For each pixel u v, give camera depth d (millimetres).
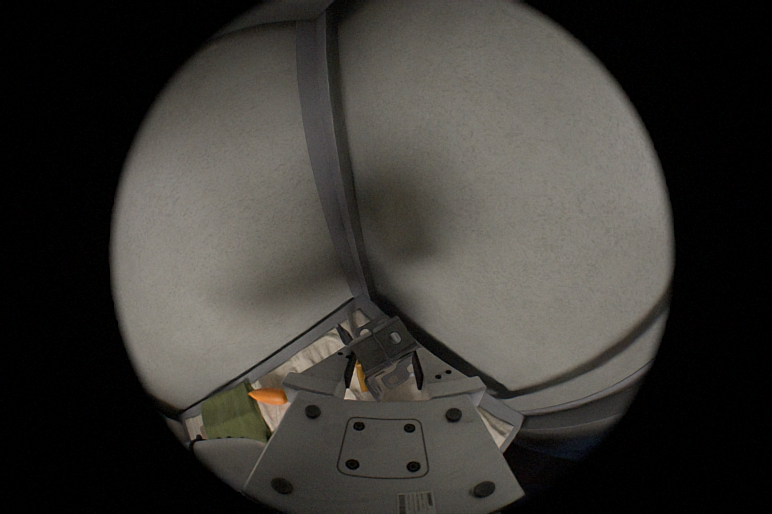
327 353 328
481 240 176
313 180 253
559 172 79
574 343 108
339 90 189
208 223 146
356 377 287
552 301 128
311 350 331
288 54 91
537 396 182
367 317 403
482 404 216
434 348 434
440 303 301
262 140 158
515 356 204
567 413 70
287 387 55
